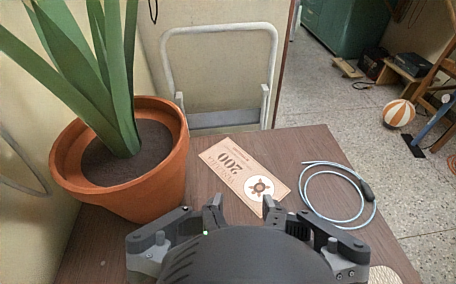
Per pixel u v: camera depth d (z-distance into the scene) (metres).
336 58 2.228
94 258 0.271
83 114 0.186
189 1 0.668
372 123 1.598
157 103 0.295
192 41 0.761
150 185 0.211
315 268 0.061
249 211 0.313
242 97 0.966
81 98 0.170
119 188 0.194
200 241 0.074
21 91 0.245
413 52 1.717
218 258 0.059
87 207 0.322
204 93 0.927
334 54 2.361
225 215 0.310
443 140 1.295
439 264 0.932
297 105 1.768
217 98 0.954
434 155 1.368
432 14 1.630
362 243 0.109
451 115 1.576
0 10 0.225
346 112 1.693
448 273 0.905
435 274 0.905
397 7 1.866
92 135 0.279
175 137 0.273
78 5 0.378
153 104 0.300
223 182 0.348
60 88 0.157
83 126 0.274
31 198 0.244
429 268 0.923
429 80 1.353
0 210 0.206
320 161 0.367
